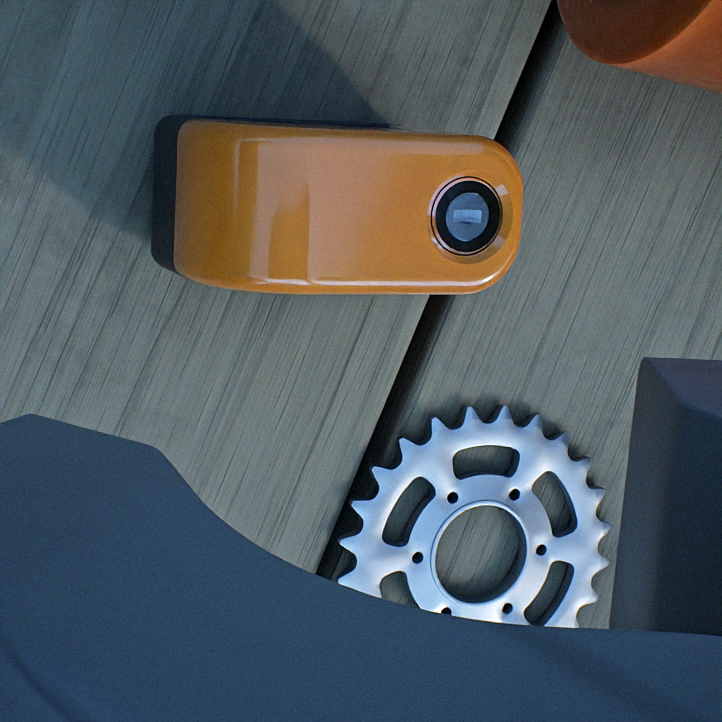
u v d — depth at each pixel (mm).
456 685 126
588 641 132
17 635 132
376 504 391
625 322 411
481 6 383
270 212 319
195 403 375
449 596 401
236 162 319
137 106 358
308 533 391
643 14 336
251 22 364
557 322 404
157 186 348
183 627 132
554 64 392
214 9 361
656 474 196
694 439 182
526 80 397
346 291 327
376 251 326
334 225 322
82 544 146
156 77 359
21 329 358
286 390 382
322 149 318
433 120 384
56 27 349
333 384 386
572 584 414
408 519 399
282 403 382
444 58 382
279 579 139
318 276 322
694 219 413
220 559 142
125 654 128
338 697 124
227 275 323
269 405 381
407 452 391
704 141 410
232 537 146
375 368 389
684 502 186
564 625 415
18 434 180
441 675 127
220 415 378
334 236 322
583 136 398
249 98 367
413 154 325
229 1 362
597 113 398
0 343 357
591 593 416
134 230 363
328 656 129
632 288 410
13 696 131
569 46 392
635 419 212
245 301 375
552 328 404
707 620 185
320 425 387
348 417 389
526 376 404
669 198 409
